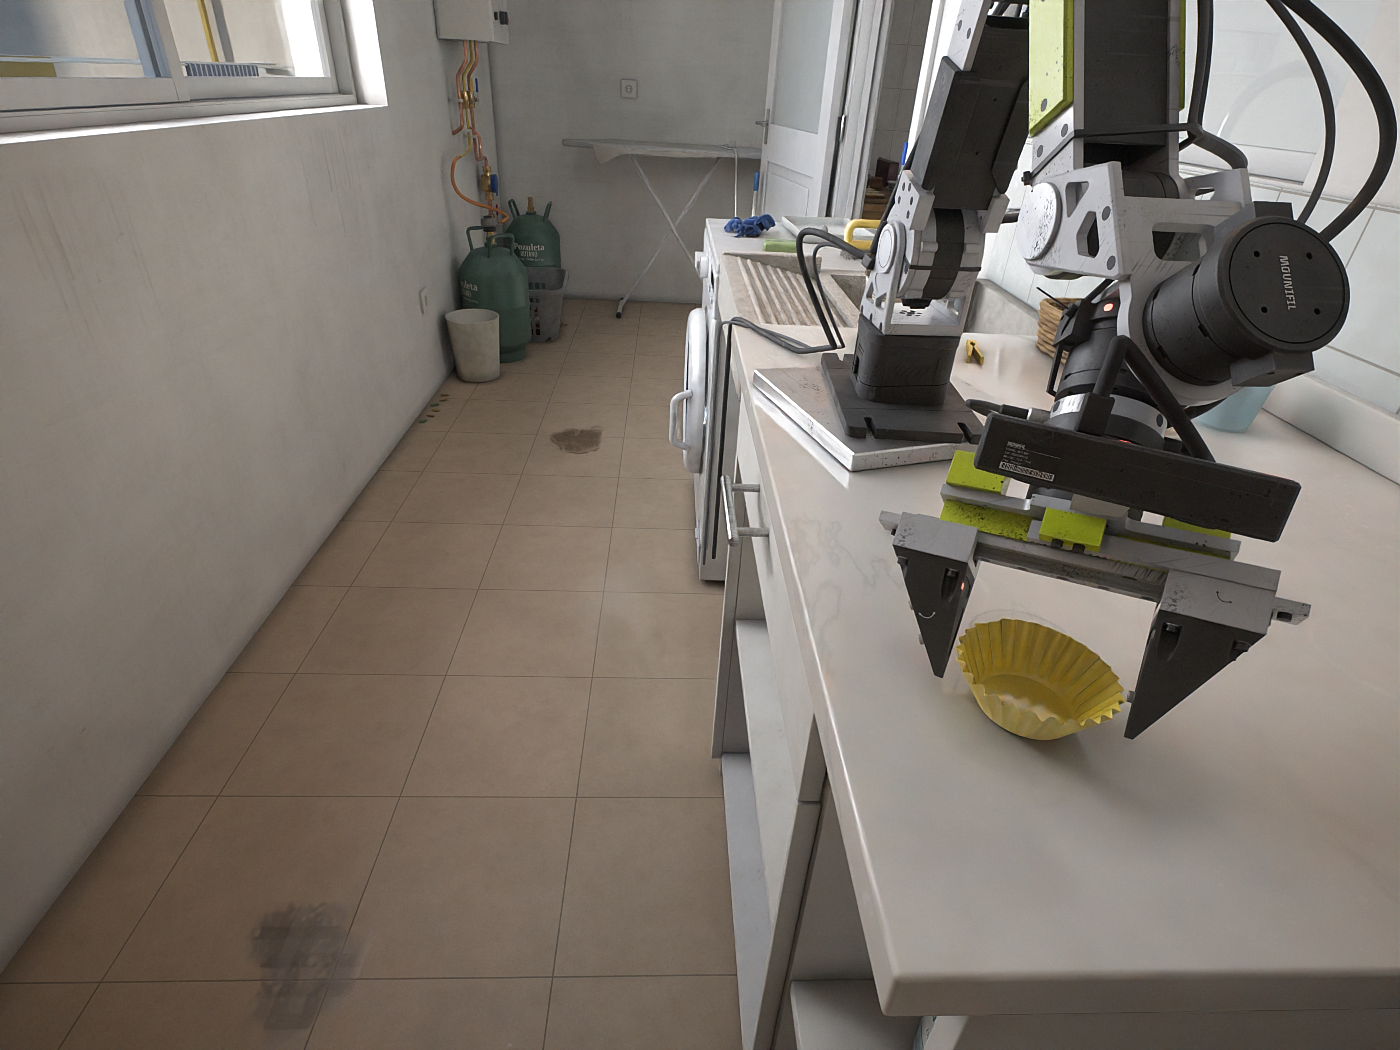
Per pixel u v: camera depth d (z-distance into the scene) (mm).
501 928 1184
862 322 714
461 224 3413
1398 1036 327
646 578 2031
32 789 1134
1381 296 710
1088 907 304
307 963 1122
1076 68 401
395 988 1099
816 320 1214
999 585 501
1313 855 331
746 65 3908
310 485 2008
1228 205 369
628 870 1282
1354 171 746
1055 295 1304
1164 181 404
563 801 1396
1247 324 304
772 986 712
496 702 1604
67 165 1169
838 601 476
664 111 4005
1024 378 878
